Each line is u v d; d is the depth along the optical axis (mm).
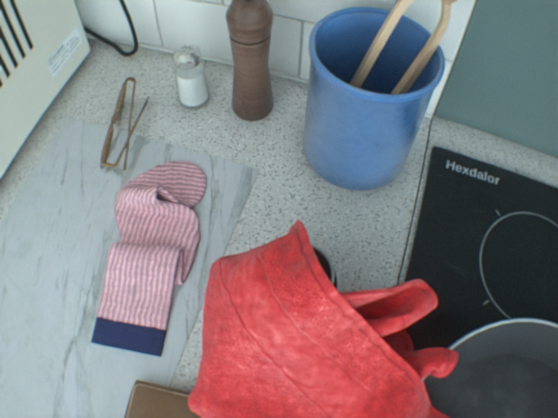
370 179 511
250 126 576
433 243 497
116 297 461
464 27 457
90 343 442
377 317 402
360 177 507
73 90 608
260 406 375
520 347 424
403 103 405
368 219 517
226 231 506
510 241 499
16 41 466
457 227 507
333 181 528
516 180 540
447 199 525
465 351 410
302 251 357
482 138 577
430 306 390
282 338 350
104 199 523
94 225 507
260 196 529
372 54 452
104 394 417
